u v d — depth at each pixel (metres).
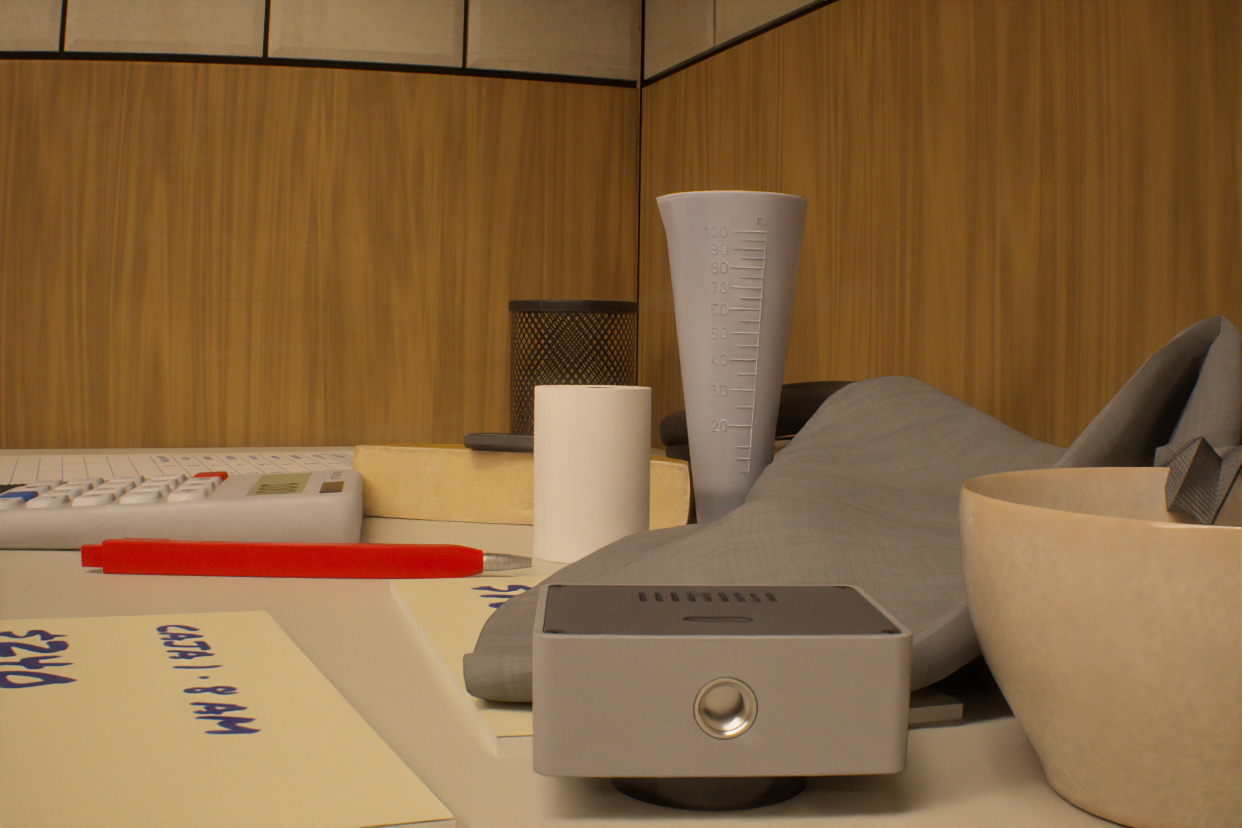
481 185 0.966
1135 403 0.268
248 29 0.902
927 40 0.642
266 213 0.914
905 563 0.336
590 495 0.453
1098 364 0.530
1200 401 0.269
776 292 0.492
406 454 0.559
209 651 0.298
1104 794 0.201
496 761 0.237
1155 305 0.498
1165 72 0.487
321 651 0.317
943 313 0.635
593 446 0.452
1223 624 0.174
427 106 0.949
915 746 0.248
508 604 0.347
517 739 0.242
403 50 0.940
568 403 0.453
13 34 0.845
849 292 0.718
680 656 0.204
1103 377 0.527
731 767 0.205
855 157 0.710
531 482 0.548
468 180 0.962
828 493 0.382
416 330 0.955
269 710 0.252
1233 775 0.182
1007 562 0.201
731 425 0.495
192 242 0.898
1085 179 0.535
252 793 0.204
